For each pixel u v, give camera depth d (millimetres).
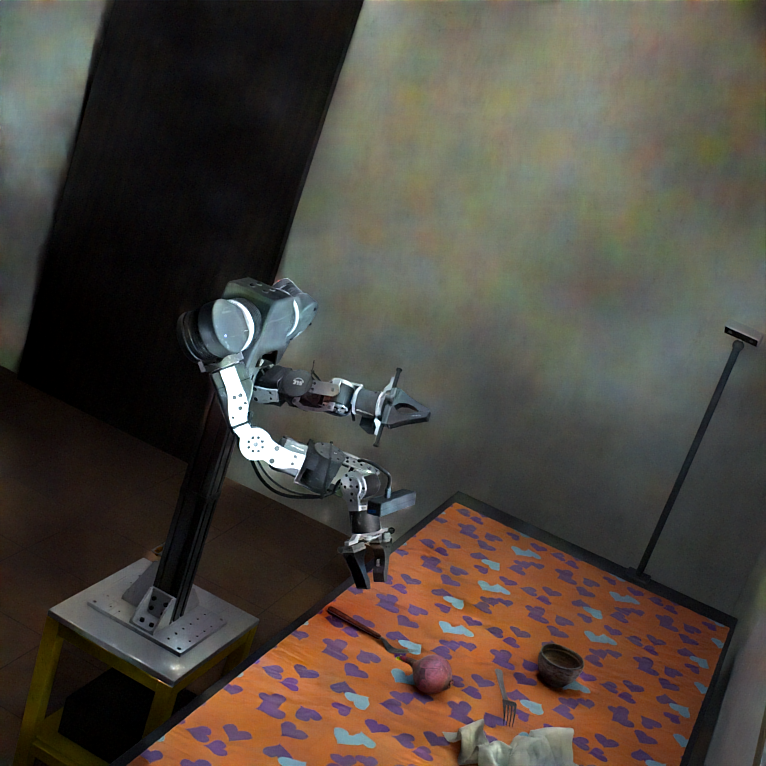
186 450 4539
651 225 3834
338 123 4135
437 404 4203
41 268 4672
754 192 3703
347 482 2329
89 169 4461
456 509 3106
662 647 2737
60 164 4554
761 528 3891
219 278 4355
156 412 4554
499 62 3903
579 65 3816
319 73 4076
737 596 3960
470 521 3064
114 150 4408
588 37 3788
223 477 2544
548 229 3953
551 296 3992
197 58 4223
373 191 4138
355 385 2614
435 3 3938
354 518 2337
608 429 4009
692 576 4002
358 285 4222
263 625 3666
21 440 4279
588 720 2342
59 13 4436
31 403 4593
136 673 2469
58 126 4527
